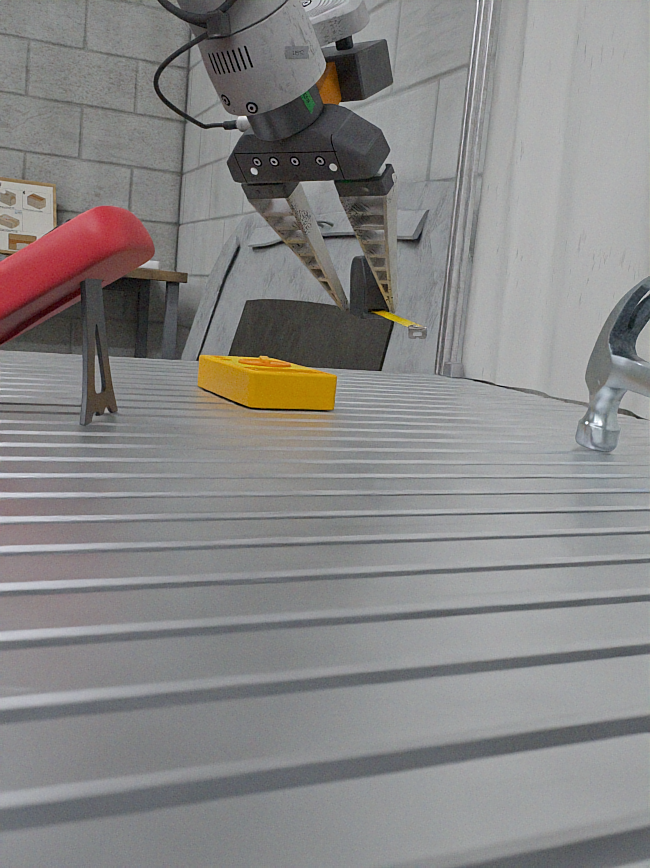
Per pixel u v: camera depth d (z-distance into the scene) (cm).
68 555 27.2
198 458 44.2
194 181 339.9
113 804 15.3
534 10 100.2
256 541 30.9
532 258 102.1
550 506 40.6
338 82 62.9
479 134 107.2
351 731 17.8
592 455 57.1
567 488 45.3
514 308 103.3
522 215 102.1
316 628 23.1
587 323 93.3
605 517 39.4
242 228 253.0
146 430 51.0
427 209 157.2
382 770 17.5
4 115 329.0
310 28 56.0
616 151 90.6
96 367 83.0
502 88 106.6
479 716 19.0
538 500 41.7
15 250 319.6
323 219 205.5
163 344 310.8
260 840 14.0
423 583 27.7
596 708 19.9
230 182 295.3
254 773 16.3
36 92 331.8
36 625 21.6
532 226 101.7
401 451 52.8
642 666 22.6
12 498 34.0
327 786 15.7
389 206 62.4
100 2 334.7
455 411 74.6
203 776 15.9
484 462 51.2
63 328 350.8
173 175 356.8
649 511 42.8
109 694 18.6
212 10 52.4
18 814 14.6
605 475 50.5
